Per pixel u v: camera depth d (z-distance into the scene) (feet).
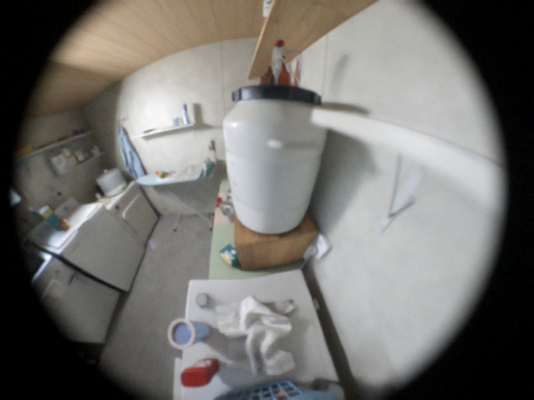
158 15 0.873
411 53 0.262
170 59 2.436
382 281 0.622
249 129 0.827
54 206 1.434
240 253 1.577
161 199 5.453
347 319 0.867
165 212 5.973
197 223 5.832
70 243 1.226
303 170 0.995
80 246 1.473
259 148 0.880
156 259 3.949
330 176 1.385
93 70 1.146
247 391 0.420
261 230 1.431
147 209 4.842
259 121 0.784
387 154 0.647
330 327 1.105
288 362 0.643
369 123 0.222
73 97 1.340
